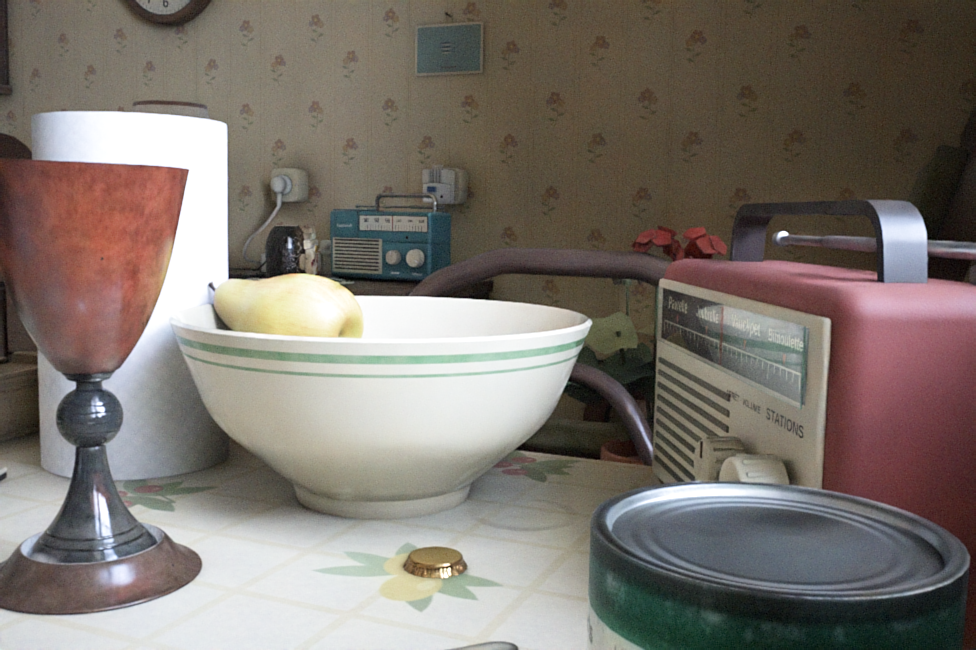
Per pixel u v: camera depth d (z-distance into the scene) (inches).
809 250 65.73
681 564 6.96
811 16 64.32
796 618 6.18
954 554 7.00
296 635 15.49
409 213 67.89
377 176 78.21
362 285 65.69
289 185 79.28
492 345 19.01
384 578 18.02
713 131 67.51
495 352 19.14
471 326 27.17
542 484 24.62
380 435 19.21
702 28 67.16
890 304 13.82
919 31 61.85
